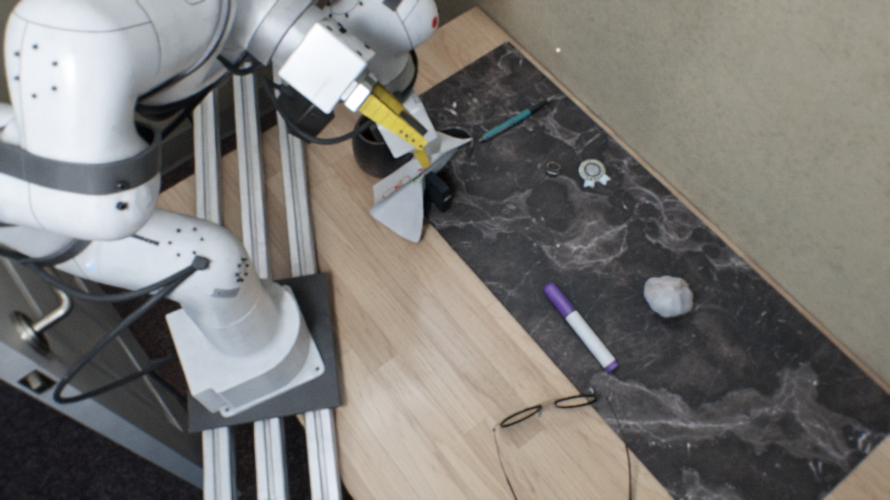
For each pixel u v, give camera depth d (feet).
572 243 3.330
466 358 3.103
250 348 2.658
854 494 2.841
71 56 1.416
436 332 3.156
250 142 3.489
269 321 2.651
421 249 3.336
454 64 3.816
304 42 2.037
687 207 3.407
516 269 3.274
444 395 3.033
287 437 5.905
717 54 2.771
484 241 3.339
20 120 1.484
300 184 3.380
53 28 1.405
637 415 2.976
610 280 3.246
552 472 2.890
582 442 2.941
